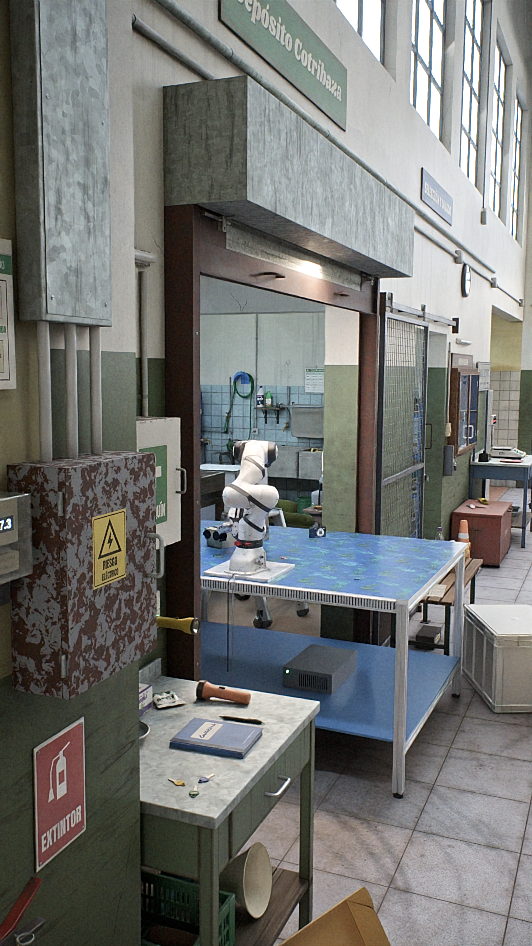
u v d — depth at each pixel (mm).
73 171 1501
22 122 1417
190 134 2641
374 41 5131
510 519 8407
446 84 6960
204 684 2594
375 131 4903
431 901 2890
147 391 2627
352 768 3843
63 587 1436
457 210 7415
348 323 4818
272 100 2736
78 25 1494
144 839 2017
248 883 2530
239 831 2079
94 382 1629
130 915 1933
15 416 1471
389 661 4572
